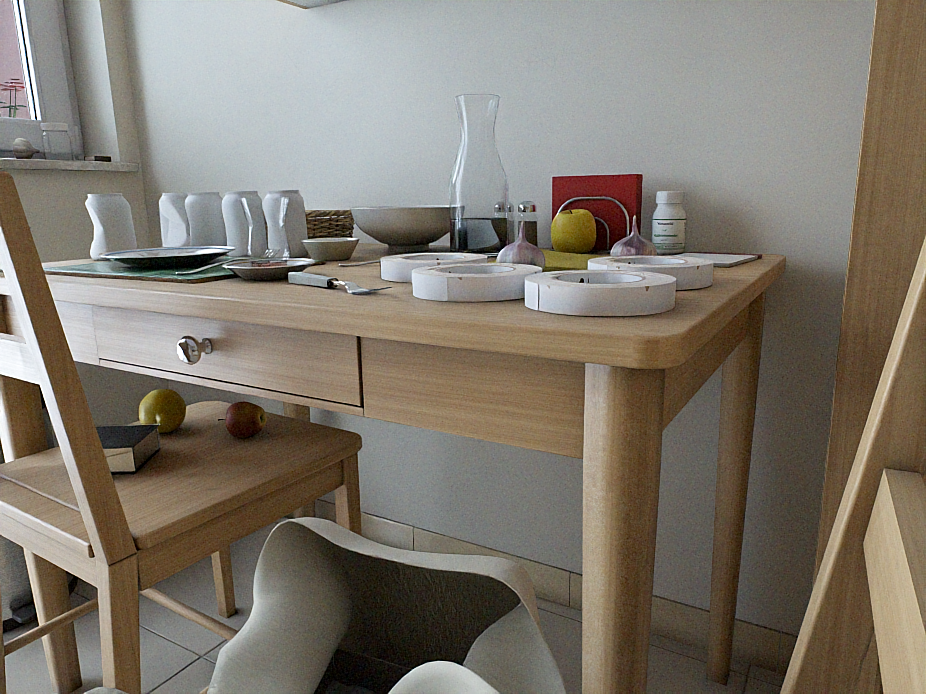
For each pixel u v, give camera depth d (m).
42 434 1.092
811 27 0.986
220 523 0.899
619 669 0.567
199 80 1.663
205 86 1.657
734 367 1.049
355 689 0.472
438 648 0.500
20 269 0.657
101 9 1.713
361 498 1.665
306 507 1.656
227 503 0.889
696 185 1.113
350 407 0.687
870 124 0.634
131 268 0.948
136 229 1.853
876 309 0.662
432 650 0.503
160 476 0.965
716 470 1.192
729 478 1.090
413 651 0.511
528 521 1.421
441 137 1.343
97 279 0.876
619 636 0.560
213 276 0.835
